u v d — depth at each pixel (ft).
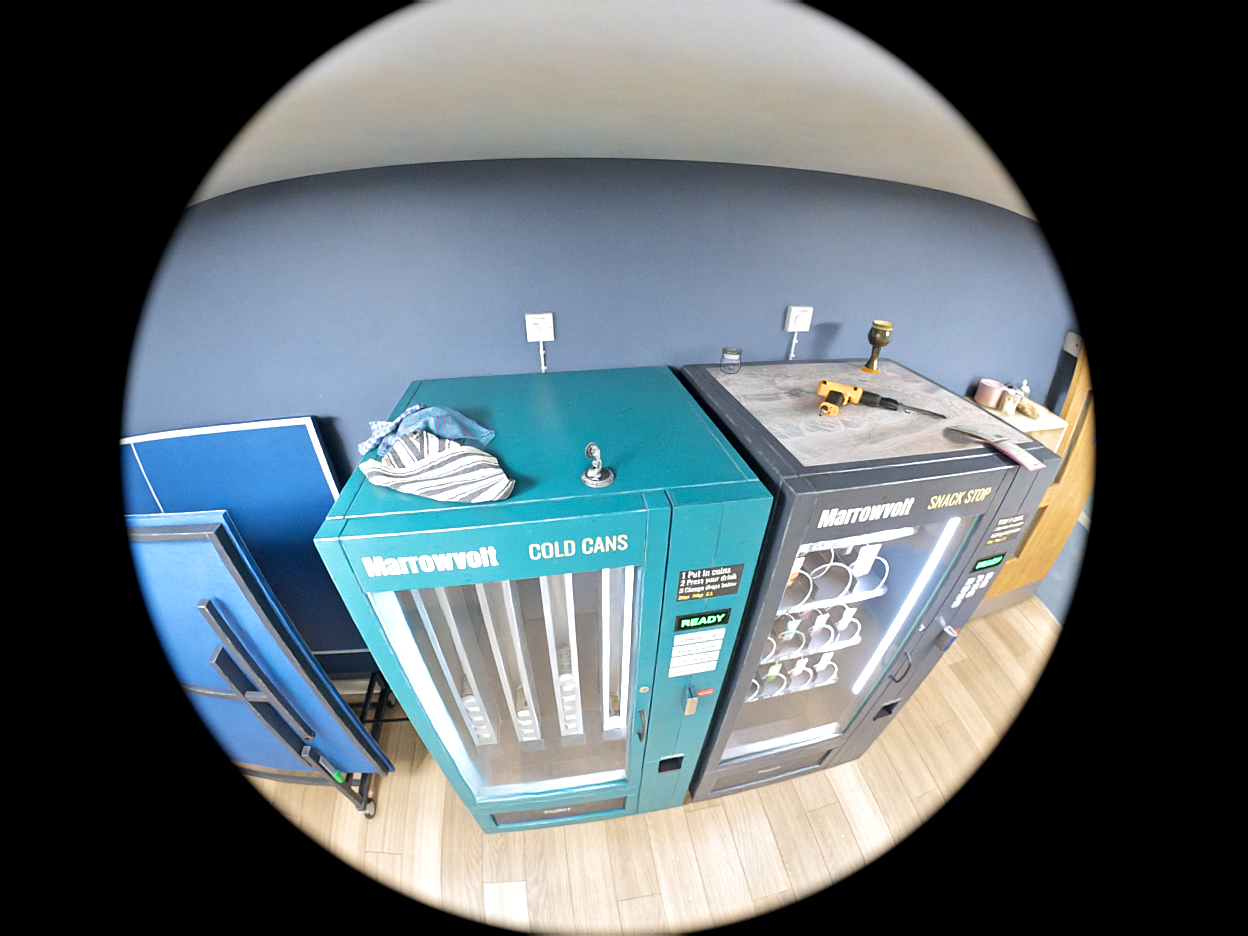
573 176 3.865
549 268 4.265
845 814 5.541
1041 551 7.720
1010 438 3.411
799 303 4.856
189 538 2.712
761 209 4.258
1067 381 6.247
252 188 3.384
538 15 0.815
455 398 4.096
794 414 3.777
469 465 2.881
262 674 3.546
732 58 1.095
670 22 0.861
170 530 2.699
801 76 1.192
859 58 0.923
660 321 4.725
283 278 3.862
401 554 2.510
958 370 5.714
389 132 2.068
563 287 4.381
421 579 2.636
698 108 1.778
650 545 2.786
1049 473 3.199
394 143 2.432
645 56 1.120
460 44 0.959
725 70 1.215
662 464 3.066
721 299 4.700
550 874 5.050
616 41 1.000
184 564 2.951
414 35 0.844
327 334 4.219
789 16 0.740
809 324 4.917
